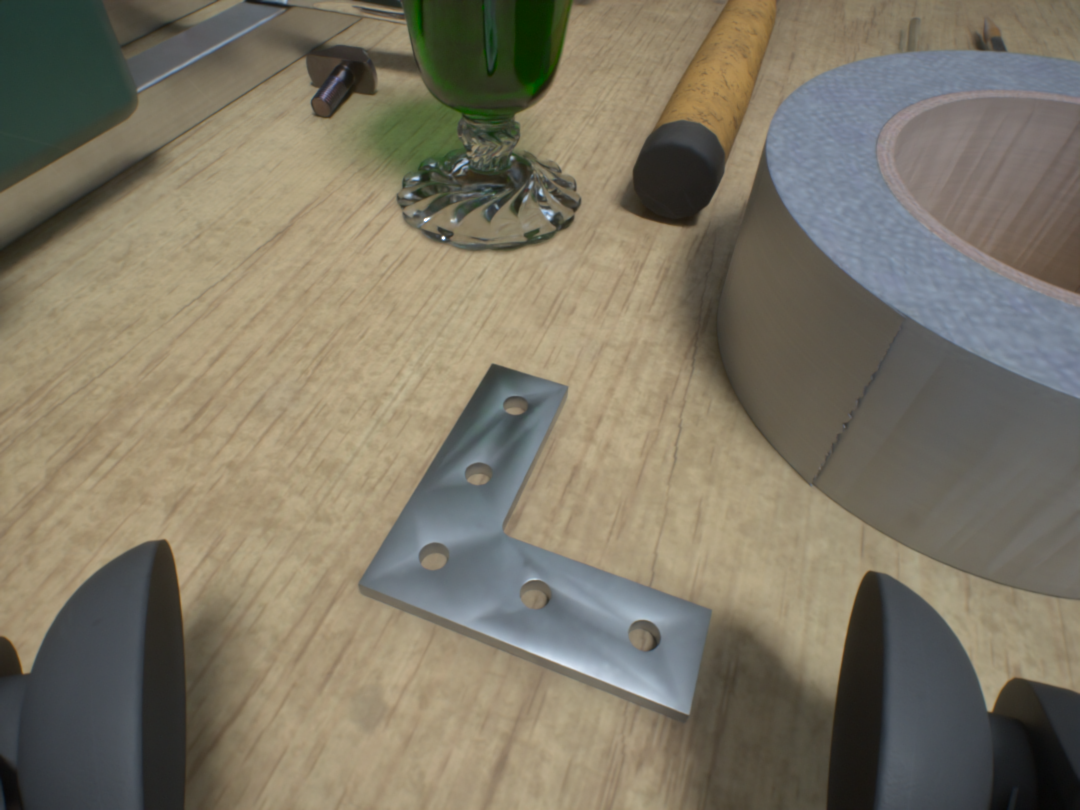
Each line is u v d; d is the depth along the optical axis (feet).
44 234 0.633
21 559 0.414
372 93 0.848
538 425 0.484
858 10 1.132
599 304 0.597
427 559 0.425
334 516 0.443
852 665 0.324
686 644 0.381
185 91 0.751
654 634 0.394
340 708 0.364
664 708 0.361
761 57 0.843
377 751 0.351
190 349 0.540
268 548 0.426
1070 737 0.221
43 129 0.559
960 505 0.399
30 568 0.410
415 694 0.370
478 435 0.475
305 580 0.412
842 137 0.479
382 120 0.808
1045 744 0.229
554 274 0.623
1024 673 0.391
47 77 0.550
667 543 0.439
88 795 0.200
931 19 1.117
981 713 0.228
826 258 0.391
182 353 0.536
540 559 0.413
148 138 0.723
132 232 0.640
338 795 0.337
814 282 0.406
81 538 0.425
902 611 0.240
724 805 0.340
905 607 0.243
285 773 0.342
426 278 0.612
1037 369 0.333
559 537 0.439
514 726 0.361
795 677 0.385
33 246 0.620
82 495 0.446
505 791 0.341
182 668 0.322
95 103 0.596
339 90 0.809
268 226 0.655
